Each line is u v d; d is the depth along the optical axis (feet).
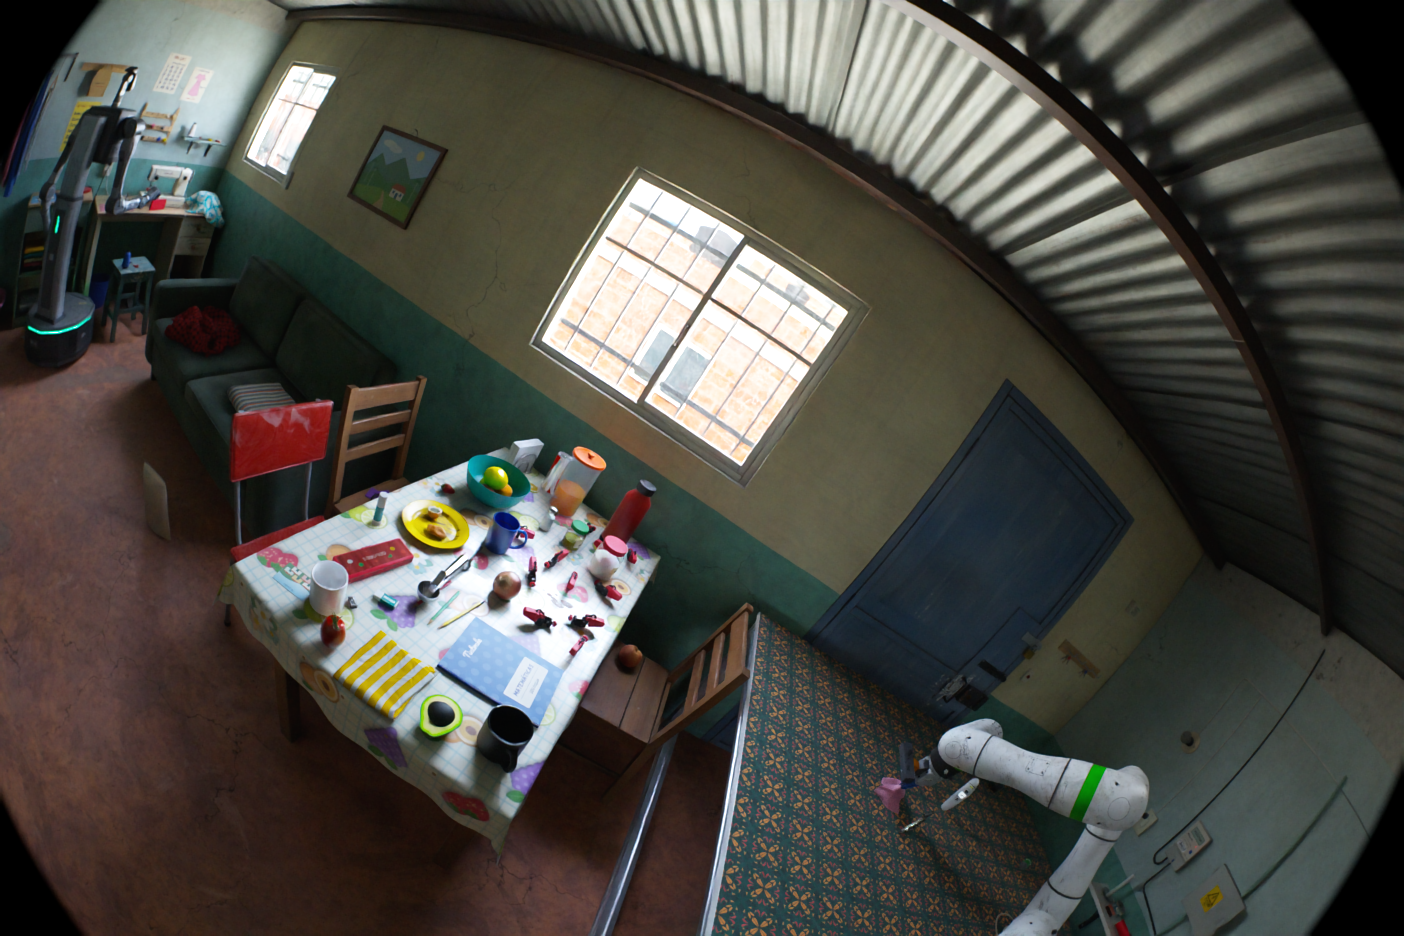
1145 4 0.517
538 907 3.251
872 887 2.527
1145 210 1.618
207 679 2.754
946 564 5.486
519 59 4.560
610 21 3.434
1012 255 3.737
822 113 3.589
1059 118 1.584
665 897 4.049
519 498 4.551
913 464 5.246
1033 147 2.197
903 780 3.201
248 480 3.874
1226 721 2.792
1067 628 5.384
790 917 2.077
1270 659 2.495
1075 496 4.972
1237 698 2.795
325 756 3.238
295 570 2.457
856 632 5.943
